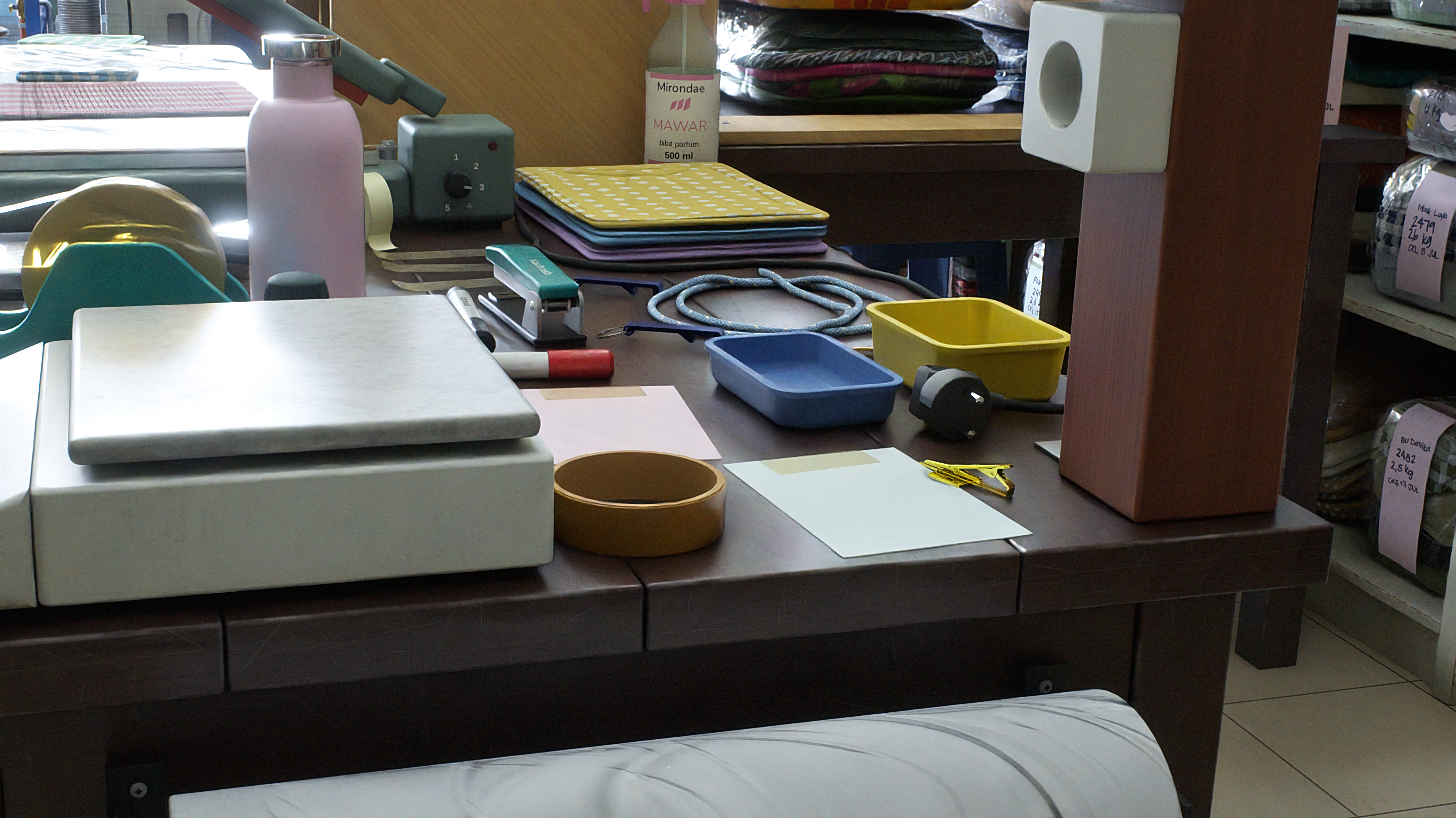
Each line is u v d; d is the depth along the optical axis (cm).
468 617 77.7
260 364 84.2
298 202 109.7
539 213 157.2
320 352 86.6
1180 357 87.4
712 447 98.8
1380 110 268.9
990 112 240.2
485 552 78.8
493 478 78.0
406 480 76.8
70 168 146.1
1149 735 78.8
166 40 397.5
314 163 109.3
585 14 172.6
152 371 82.5
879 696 89.1
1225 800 214.4
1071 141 85.3
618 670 84.4
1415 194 247.7
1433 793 217.7
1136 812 76.5
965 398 101.1
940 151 211.3
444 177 151.7
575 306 118.7
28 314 97.1
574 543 83.7
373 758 81.9
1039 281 346.0
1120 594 87.7
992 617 89.9
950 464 95.0
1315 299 236.2
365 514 76.7
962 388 100.9
